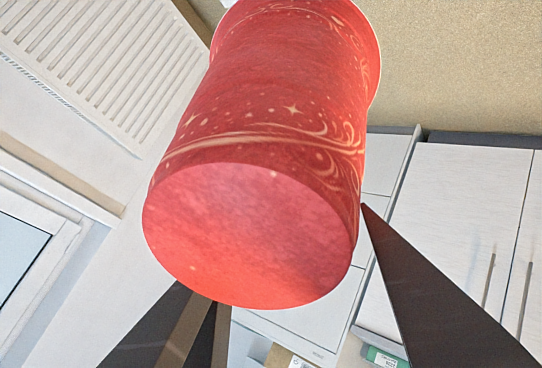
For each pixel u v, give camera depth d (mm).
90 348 1346
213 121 76
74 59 1092
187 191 72
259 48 102
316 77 93
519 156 1218
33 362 1196
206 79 104
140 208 1434
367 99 132
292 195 68
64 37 1056
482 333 62
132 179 1391
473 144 1388
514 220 1118
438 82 1270
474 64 1143
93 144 1258
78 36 1093
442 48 1143
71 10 1062
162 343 87
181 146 74
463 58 1142
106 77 1171
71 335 1284
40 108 1117
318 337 1231
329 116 85
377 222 97
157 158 1466
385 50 1250
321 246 75
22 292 1241
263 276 84
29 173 1082
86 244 1376
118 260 1389
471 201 1216
